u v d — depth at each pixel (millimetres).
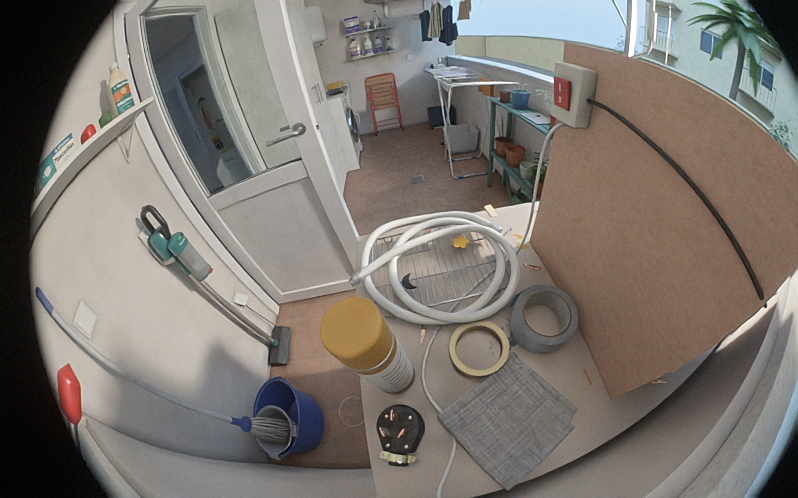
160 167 538
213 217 873
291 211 1005
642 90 145
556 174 354
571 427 264
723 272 106
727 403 85
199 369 637
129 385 254
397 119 3311
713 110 78
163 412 356
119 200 332
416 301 406
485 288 449
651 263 200
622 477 124
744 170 67
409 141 2974
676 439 117
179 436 371
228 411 703
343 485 438
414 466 259
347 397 1063
